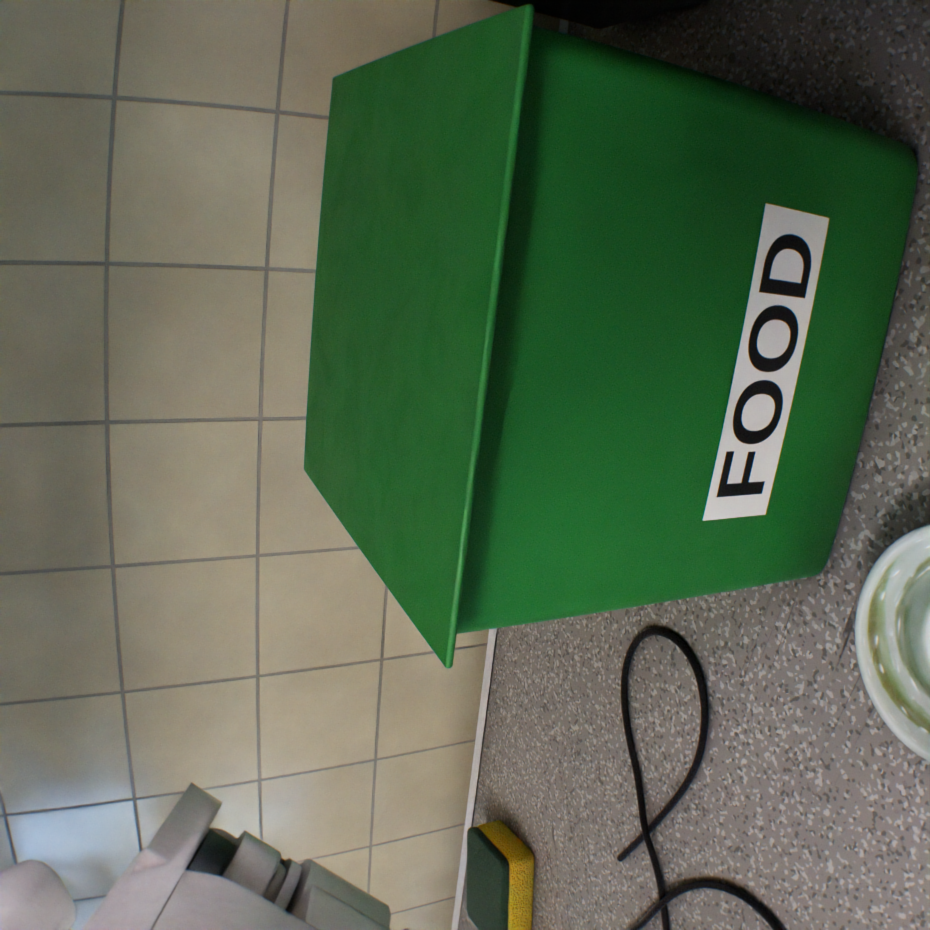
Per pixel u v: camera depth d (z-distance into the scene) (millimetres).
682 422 275
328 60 463
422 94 251
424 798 685
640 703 481
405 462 275
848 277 289
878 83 305
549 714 582
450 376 239
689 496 289
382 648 615
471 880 645
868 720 328
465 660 656
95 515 486
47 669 500
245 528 535
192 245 463
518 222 222
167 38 417
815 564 340
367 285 307
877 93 306
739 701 403
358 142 314
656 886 467
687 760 441
